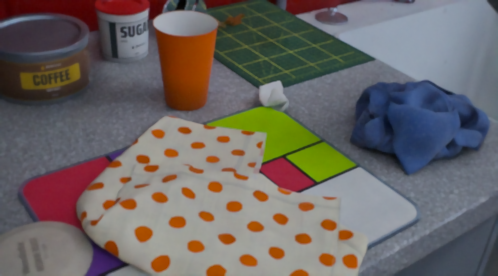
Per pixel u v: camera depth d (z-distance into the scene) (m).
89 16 0.943
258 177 0.637
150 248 0.515
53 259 0.511
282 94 0.769
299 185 0.643
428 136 0.669
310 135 0.729
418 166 0.677
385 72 0.897
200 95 0.758
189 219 0.549
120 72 0.842
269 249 0.546
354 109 0.796
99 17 0.842
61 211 0.583
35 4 0.881
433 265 0.754
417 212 0.617
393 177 0.671
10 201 0.595
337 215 0.596
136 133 0.713
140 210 0.537
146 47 0.882
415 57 1.327
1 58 0.722
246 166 0.653
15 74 0.728
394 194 0.640
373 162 0.693
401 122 0.677
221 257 0.517
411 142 0.675
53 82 0.742
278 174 0.657
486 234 0.817
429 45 1.341
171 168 0.624
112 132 0.711
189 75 0.730
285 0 1.147
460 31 1.393
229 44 0.940
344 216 0.604
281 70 0.875
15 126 0.709
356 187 0.647
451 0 1.345
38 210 0.582
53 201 0.595
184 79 0.733
